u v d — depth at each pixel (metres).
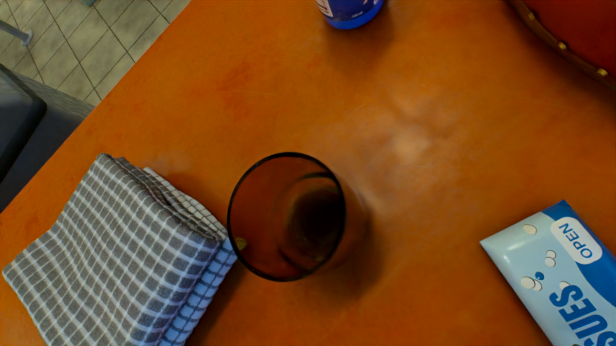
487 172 0.210
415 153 0.231
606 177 0.186
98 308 0.220
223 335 0.251
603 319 0.156
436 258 0.208
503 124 0.214
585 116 0.197
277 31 0.310
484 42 0.232
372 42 0.267
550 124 0.203
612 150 0.188
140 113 0.356
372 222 0.230
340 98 0.265
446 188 0.217
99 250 0.231
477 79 0.227
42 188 0.389
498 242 0.183
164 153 0.326
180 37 0.363
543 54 0.215
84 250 0.243
